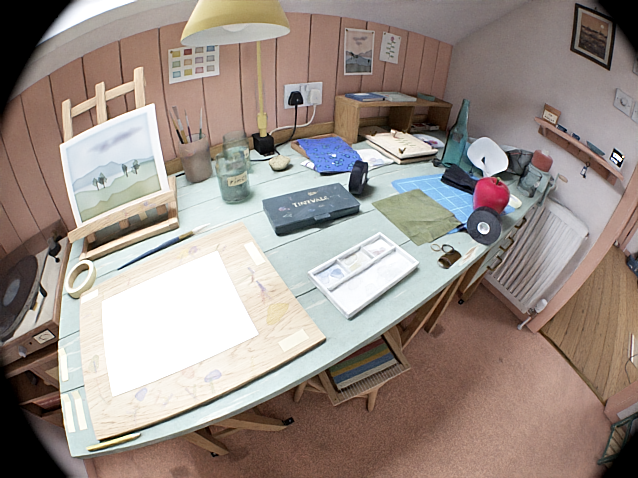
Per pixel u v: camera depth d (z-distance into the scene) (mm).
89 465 387
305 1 546
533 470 570
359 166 587
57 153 390
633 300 1275
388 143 832
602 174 630
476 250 520
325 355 341
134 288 371
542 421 765
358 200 624
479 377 1016
